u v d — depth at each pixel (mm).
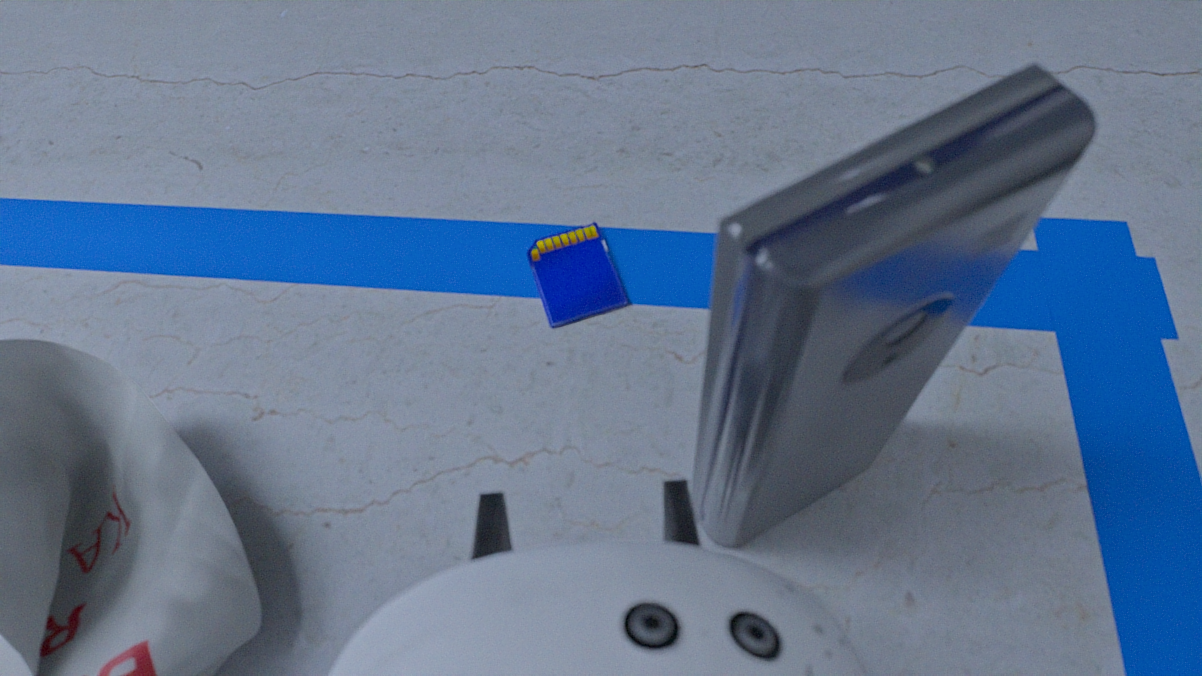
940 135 90
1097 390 194
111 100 279
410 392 208
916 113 248
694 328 213
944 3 274
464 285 225
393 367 213
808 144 244
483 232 235
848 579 176
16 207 255
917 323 110
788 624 89
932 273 96
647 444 196
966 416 194
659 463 193
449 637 85
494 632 83
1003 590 172
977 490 184
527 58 274
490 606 87
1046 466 186
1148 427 189
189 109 273
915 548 178
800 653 85
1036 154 88
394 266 230
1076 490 182
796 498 168
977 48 261
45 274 239
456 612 88
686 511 120
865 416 139
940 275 98
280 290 229
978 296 115
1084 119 90
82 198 255
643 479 191
